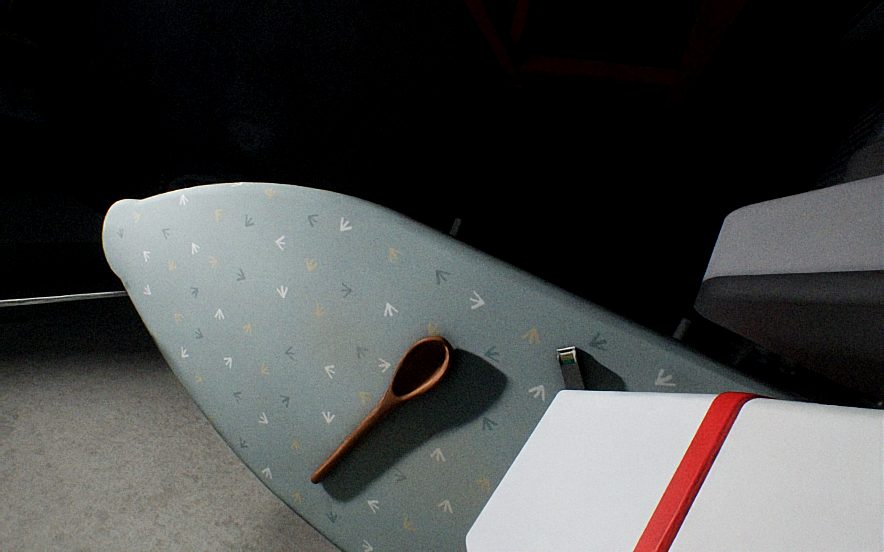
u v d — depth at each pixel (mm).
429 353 330
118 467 427
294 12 1378
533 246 1144
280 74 1426
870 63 834
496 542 57
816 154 884
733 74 927
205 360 449
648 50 988
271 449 423
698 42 620
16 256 1235
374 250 350
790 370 913
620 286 1065
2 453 393
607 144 1044
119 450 445
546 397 305
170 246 453
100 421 470
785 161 906
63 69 1914
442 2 1175
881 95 754
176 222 446
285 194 383
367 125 1311
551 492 52
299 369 397
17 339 537
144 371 570
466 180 1200
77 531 358
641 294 1047
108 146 1838
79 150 1926
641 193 1025
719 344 972
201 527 401
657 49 980
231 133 1542
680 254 1004
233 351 430
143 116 1727
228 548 393
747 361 967
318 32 1348
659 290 1030
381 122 1290
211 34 1532
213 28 1526
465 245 325
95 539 357
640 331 277
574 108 1066
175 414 520
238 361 429
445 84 1196
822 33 860
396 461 363
